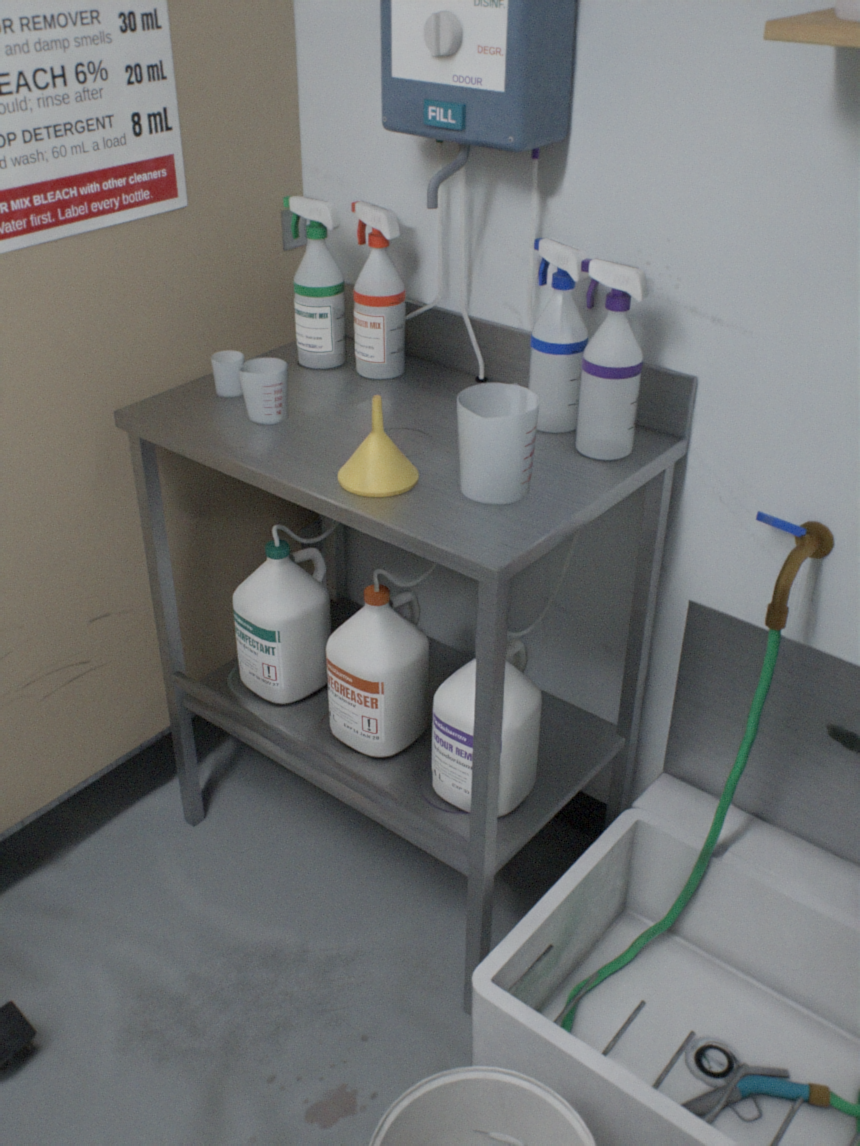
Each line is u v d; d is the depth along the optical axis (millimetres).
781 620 1639
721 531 1774
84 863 2196
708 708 1932
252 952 2017
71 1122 1743
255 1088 1793
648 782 2102
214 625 2249
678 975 1943
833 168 1443
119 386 1865
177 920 2078
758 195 1518
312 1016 1906
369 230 1980
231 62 1819
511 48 1513
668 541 1847
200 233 1888
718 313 1626
